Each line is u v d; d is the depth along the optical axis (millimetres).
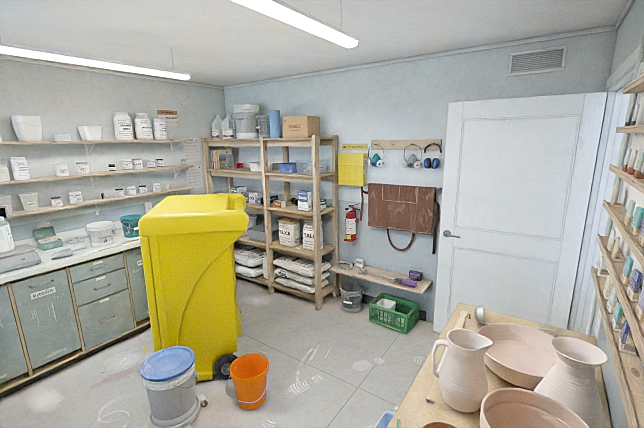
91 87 3044
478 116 2512
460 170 2668
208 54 2628
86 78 3004
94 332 2756
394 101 3003
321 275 3639
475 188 2634
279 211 3611
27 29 1970
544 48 2310
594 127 2160
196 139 3995
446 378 1055
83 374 2594
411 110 2931
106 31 2032
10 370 2333
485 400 854
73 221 3051
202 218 2197
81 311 2658
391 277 3212
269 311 3485
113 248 2785
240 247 4354
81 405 2289
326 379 2491
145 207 3569
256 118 3739
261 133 3576
